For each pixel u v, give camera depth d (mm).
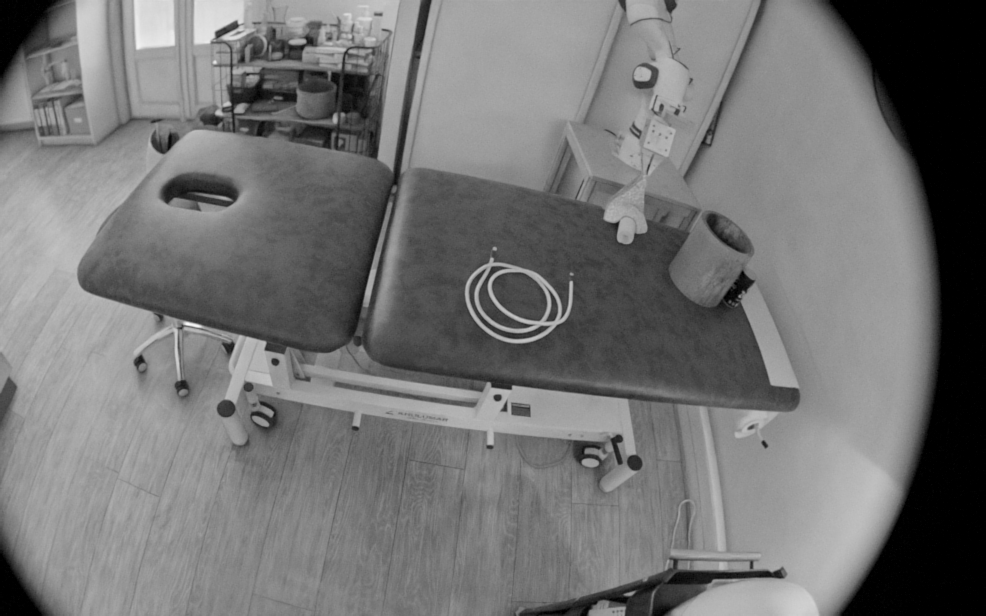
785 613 363
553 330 922
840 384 891
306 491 1306
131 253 796
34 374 1267
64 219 1842
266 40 1758
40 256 1646
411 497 1361
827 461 866
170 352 1512
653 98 1031
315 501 1291
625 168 1425
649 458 1582
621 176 1374
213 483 1246
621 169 1411
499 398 1241
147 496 1149
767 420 1097
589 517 1396
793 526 915
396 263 977
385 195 1160
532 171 2096
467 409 1385
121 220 845
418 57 1828
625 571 1270
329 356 1461
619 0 1130
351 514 1288
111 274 760
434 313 896
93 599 846
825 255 1028
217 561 1086
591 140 1518
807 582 749
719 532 1234
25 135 2395
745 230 1510
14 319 1383
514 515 1372
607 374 888
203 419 1379
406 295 916
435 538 1283
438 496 1378
